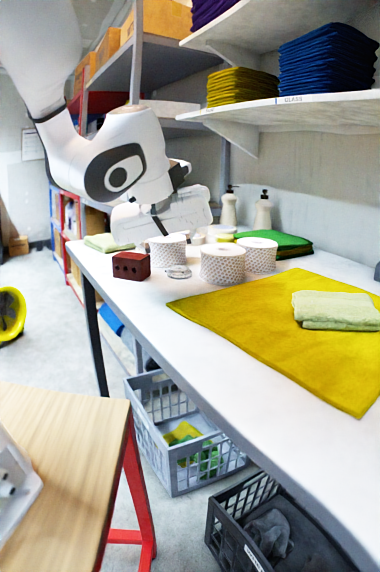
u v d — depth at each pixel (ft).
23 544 0.927
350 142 2.792
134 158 1.499
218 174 4.771
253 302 2.049
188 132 4.499
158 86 5.650
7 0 0.812
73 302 8.679
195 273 2.562
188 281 2.394
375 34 2.278
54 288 9.561
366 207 2.832
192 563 2.553
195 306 1.962
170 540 2.750
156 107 3.922
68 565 0.878
